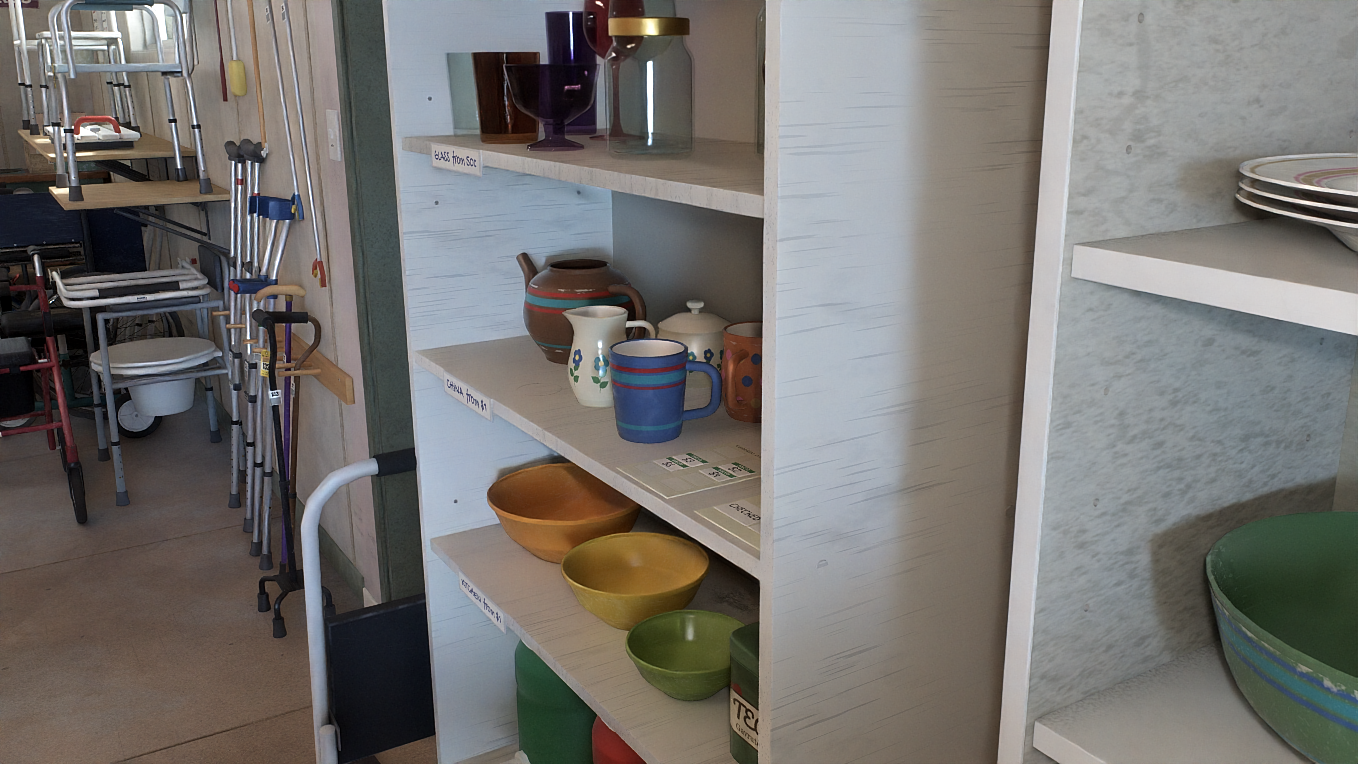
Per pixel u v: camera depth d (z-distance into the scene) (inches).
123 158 162.47
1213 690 26.81
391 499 109.61
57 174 155.25
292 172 112.22
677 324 50.73
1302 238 23.47
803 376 32.11
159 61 158.76
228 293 154.08
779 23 29.17
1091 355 23.93
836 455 33.44
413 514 111.17
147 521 145.22
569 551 52.96
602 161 41.79
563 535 55.56
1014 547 24.95
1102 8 21.84
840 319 32.38
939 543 36.65
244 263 150.57
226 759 95.74
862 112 31.18
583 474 62.62
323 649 61.57
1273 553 26.92
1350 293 18.37
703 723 43.99
